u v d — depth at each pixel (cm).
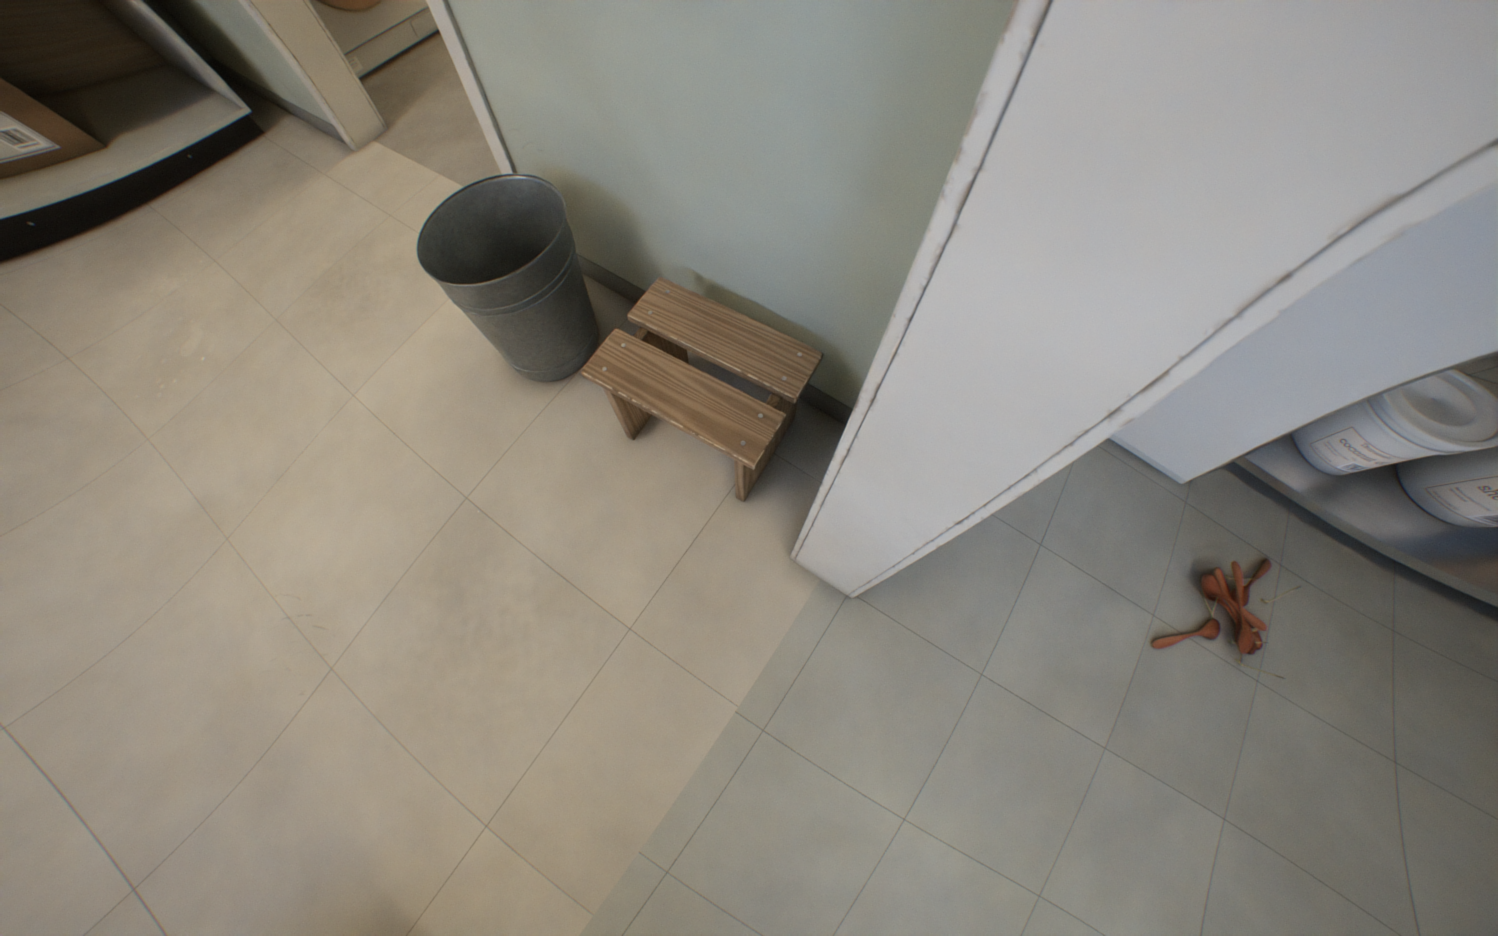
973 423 33.0
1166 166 14.8
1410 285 51.1
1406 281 51.0
